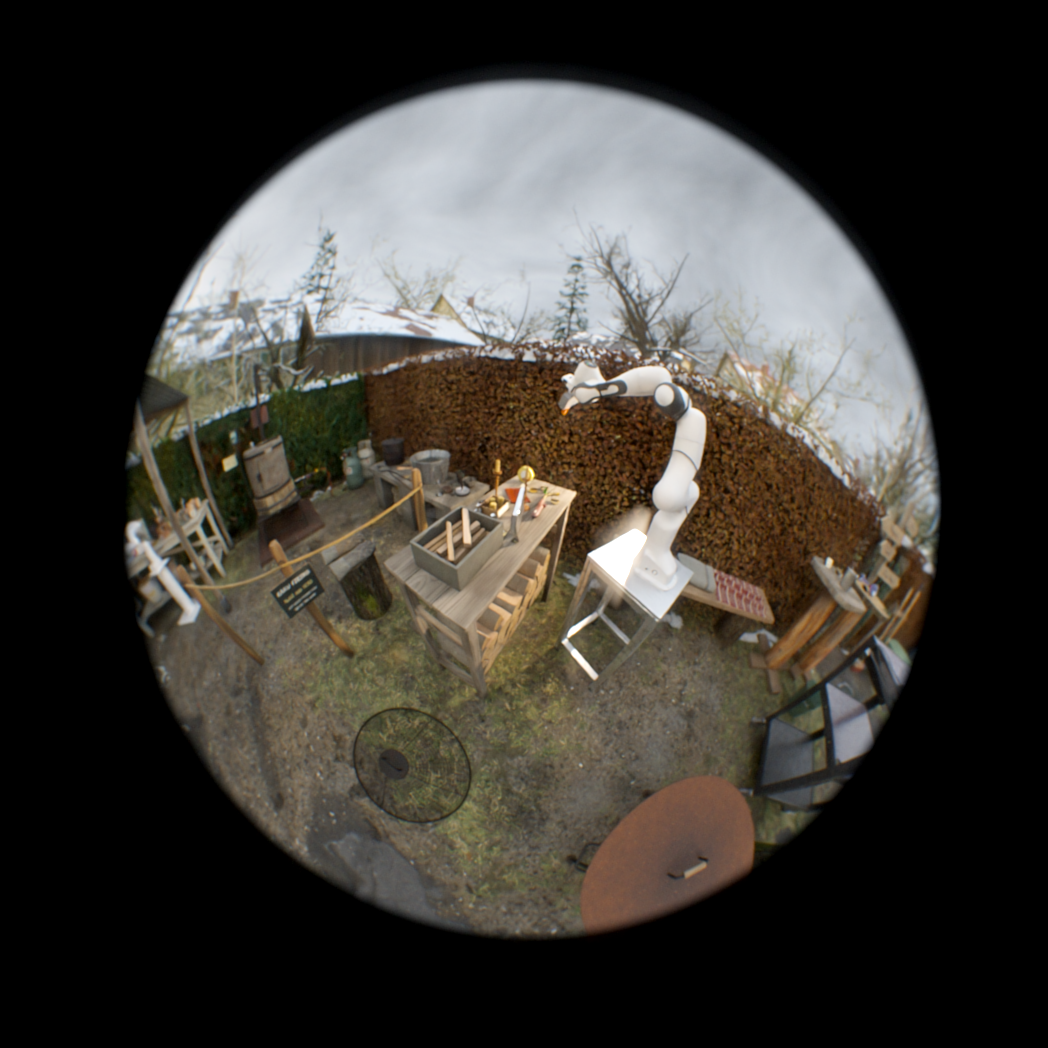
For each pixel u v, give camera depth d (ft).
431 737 2.251
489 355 5.714
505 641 3.469
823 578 1.628
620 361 4.370
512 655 3.995
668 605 2.214
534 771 2.009
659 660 3.891
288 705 1.327
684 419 1.899
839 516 1.859
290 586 1.766
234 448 2.943
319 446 7.461
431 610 4.586
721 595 3.695
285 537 4.799
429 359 6.435
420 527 4.434
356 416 9.071
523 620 4.775
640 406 4.287
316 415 6.722
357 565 3.386
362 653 3.169
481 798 1.467
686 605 5.291
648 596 2.340
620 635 4.091
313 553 2.141
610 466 5.340
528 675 3.649
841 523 1.800
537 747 2.411
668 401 1.859
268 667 1.599
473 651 1.983
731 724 1.990
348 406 8.212
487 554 2.224
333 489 8.391
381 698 2.552
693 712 2.603
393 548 6.053
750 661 3.128
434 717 2.578
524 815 1.264
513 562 2.311
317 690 2.005
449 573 1.812
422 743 2.102
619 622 4.863
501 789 1.666
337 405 7.978
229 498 3.205
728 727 1.963
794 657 2.538
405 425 8.305
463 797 1.422
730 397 3.143
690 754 1.800
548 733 2.653
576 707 3.105
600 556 2.919
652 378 2.079
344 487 8.757
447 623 2.765
